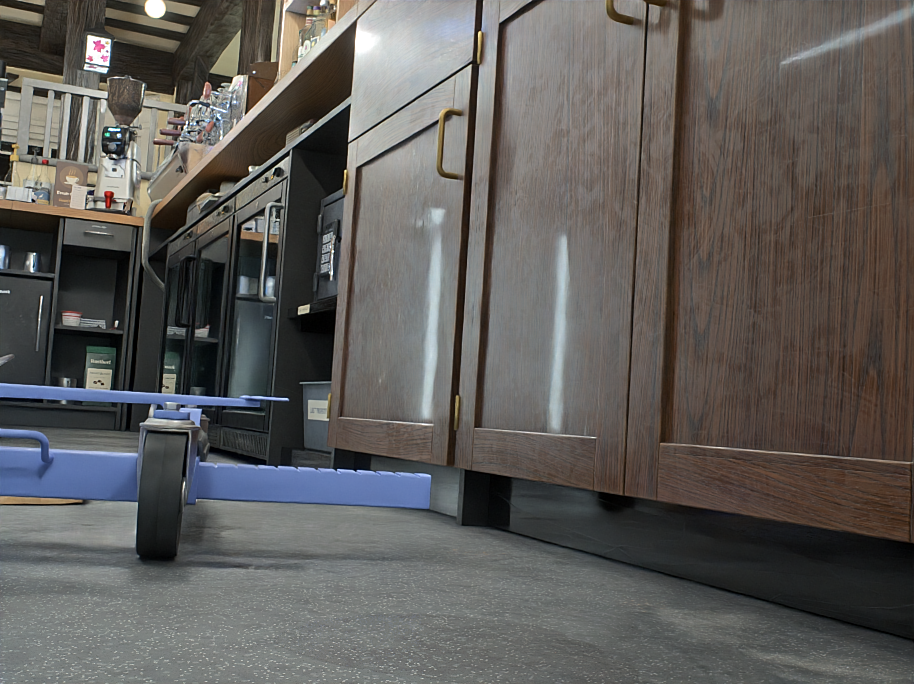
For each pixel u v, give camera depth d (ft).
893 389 2.717
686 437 3.486
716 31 3.535
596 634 2.630
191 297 12.420
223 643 2.276
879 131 2.839
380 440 6.026
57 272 15.937
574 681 2.132
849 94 2.952
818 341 2.975
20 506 4.731
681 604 3.170
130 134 16.820
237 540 4.018
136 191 17.004
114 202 16.731
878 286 2.793
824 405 2.932
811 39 3.112
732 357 3.309
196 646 2.232
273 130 10.199
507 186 4.875
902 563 2.857
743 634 2.752
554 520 4.561
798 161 3.116
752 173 3.301
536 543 4.542
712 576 3.572
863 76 2.910
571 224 4.305
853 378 2.844
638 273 3.788
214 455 10.459
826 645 2.673
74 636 2.254
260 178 9.679
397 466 6.288
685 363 3.527
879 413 2.752
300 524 4.710
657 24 3.820
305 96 9.024
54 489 3.744
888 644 2.739
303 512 5.264
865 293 2.832
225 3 22.094
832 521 2.836
